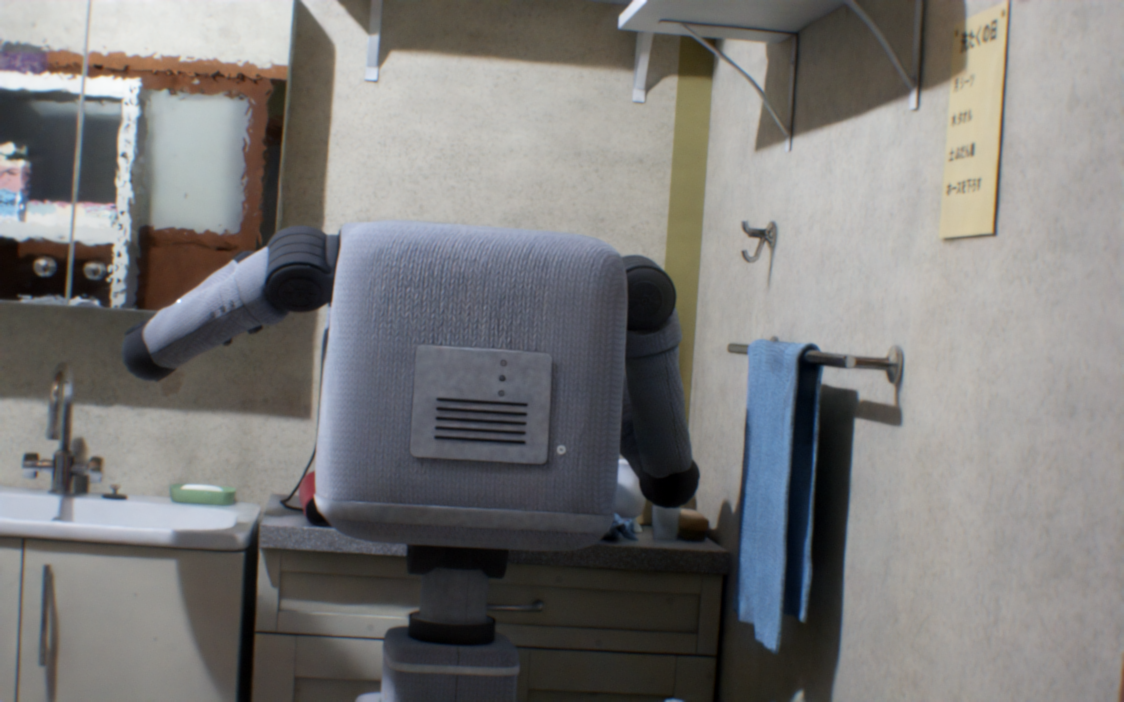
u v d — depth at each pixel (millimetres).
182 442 3508
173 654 3032
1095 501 1643
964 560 1981
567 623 3130
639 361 2793
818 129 2747
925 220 2201
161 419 3503
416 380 2539
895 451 2260
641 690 3140
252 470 3525
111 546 3015
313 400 3534
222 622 3039
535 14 3559
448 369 2547
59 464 3383
